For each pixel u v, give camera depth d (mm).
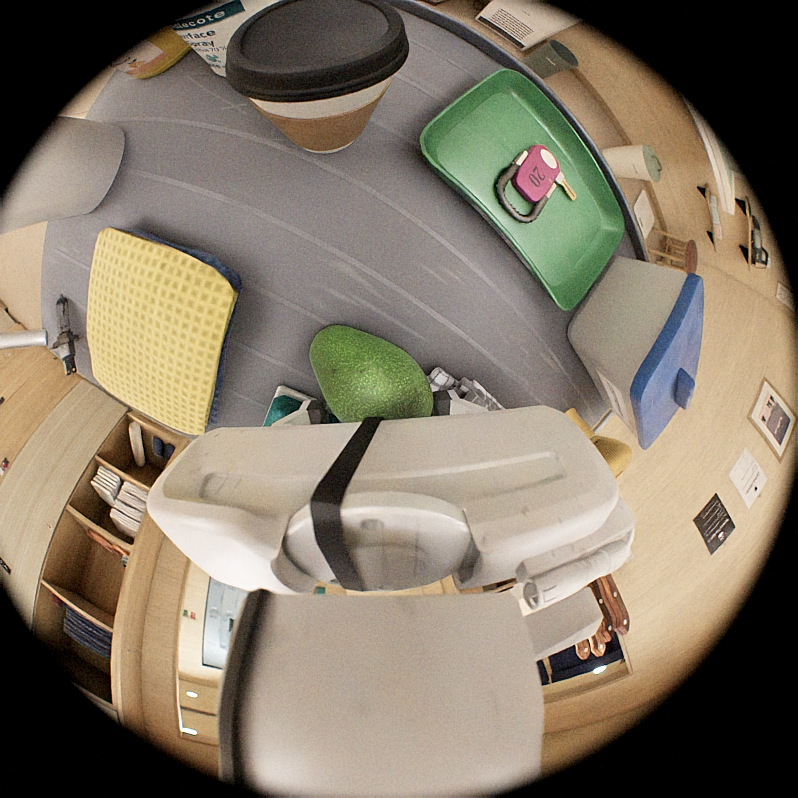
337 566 62
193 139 73
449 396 151
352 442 89
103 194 61
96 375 126
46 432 448
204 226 119
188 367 143
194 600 2200
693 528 364
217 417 213
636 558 625
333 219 136
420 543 60
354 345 147
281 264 148
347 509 54
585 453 73
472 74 62
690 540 346
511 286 176
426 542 60
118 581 540
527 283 175
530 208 133
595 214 130
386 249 152
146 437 1161
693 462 529
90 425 761
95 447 726
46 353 591
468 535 59
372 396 134
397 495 57
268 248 140
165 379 142
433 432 102
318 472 85
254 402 209
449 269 165
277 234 135
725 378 385
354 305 173
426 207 137
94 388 899
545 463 78
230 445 102
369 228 143
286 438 106
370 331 187
